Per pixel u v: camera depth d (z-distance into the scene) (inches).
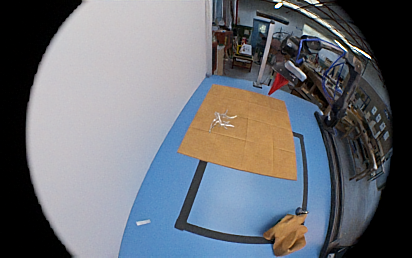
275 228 6.72
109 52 4.03
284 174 11.79
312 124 17.03
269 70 117.02
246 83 24.42
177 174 12.50
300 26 102.29
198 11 10.98
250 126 16.39
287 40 8.32
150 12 4.78
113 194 6.94
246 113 18.02
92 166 4.90
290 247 5.23
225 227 8.89
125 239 6.60
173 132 16.10
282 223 7.00
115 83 5.80
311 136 15.27
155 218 9.19
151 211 9.64
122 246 5.73
